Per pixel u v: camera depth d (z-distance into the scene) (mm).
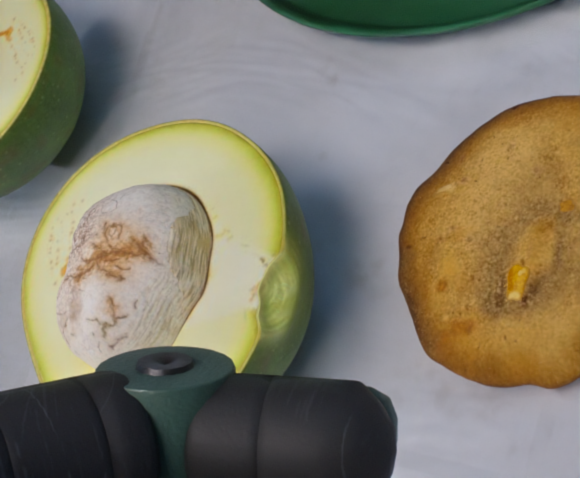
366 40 426
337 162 412
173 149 384
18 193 499
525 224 347
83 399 99
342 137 415
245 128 442
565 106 357
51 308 388
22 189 499
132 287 346
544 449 334
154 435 101
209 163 373
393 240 388
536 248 341
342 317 388
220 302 350
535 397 341
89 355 354
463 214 359
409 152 397
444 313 353
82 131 492
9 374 462
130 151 395
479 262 350
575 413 333
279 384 103
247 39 459
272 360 346
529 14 391
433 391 360
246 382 104
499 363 338
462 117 391
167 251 349
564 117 354
